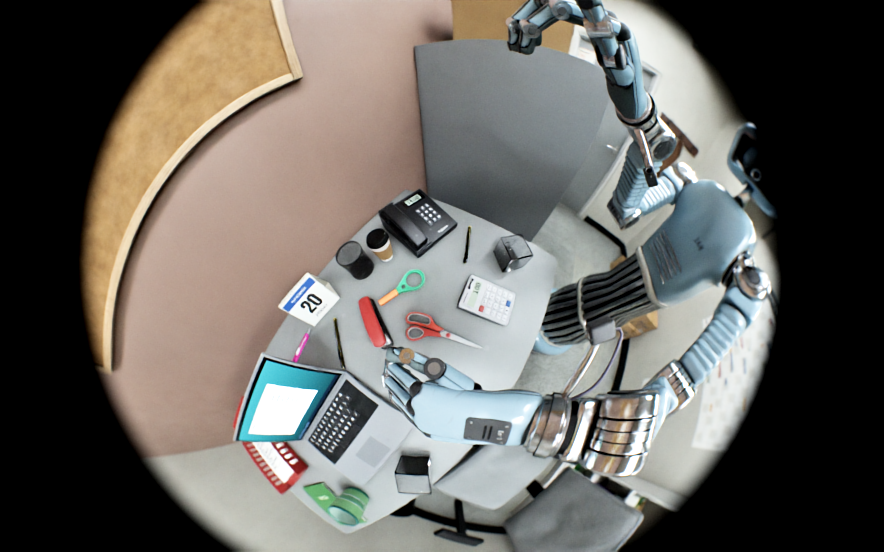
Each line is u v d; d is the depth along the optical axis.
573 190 1.393
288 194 0.280
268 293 0.325
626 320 0.309
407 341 0.371
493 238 0.509
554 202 0.460
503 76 0.224
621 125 0.437
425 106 0.428
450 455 0.212
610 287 0.368
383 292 0.439
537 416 0.072
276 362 0.171
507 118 0.335
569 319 0.546
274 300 0.351
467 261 0.472
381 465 0.184
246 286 0.251
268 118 0.132
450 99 0.367
